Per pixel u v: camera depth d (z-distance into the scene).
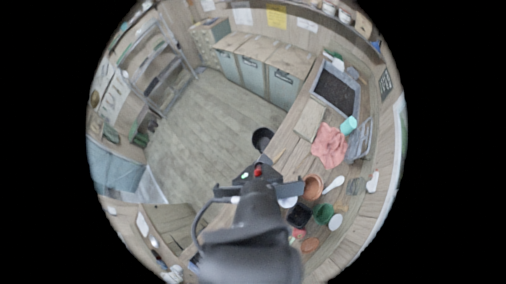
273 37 1.188
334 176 0.472
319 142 0.540
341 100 0.680
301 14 0.701
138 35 0.838
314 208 0.420
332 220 0.337
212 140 1.656
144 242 0.401
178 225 0.785
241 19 1.178
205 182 1.458
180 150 1.691
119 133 1.288
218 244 0.066
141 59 1.199
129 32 0.606
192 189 1.446
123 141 1.315
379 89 0.399
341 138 0.495
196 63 2.343
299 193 0.165
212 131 1.706
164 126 1.936
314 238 0.354
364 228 0.149
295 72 0.939
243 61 1.251
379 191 0.190
